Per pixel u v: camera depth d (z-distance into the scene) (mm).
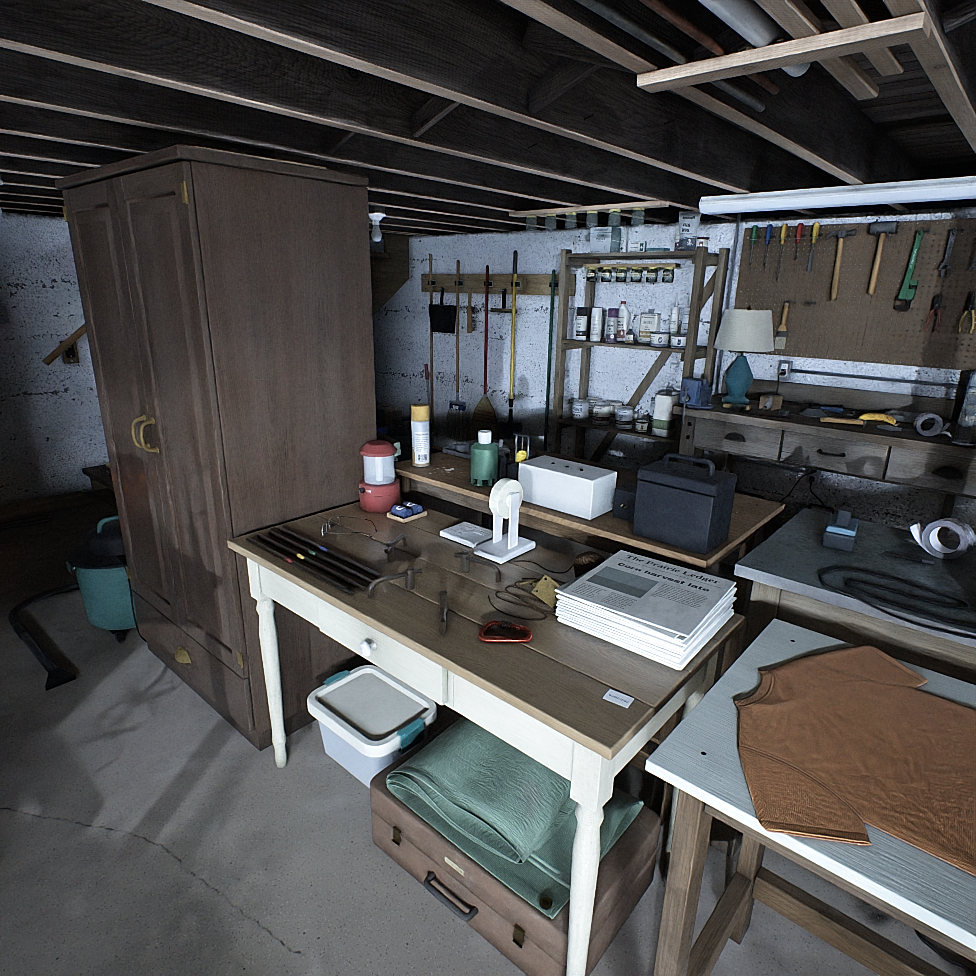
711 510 1481
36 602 2979
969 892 740
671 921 1028
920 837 807
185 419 1820
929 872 764
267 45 1391
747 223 3420
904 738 988
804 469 3502
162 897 1567
